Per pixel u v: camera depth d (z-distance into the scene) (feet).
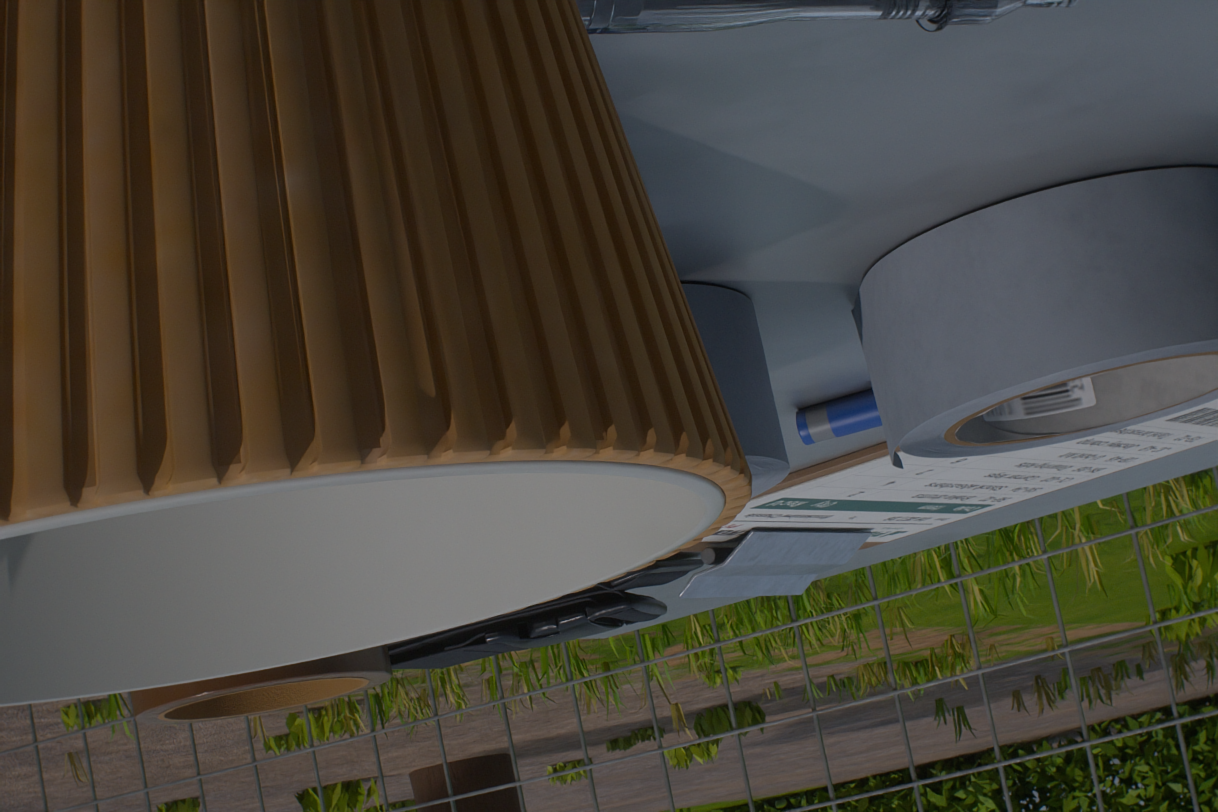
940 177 1.633
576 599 3.256
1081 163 1.668
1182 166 1.731
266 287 0.496
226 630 0.787
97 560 0.779
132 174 0.503
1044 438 1.983
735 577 3.184
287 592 0.789
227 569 0.789
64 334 0.486
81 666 0.770
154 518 0.787
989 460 2.903
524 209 0.547
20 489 0.474
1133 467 3.354
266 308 0.494
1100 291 1.687
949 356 1.748
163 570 0.786
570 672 8.303
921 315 1.774
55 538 0.773
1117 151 1.655
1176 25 1.396
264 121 0.517
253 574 0.789
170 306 0.488
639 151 1.440
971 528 3.660
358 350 0.502
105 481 0.471
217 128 0.509
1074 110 1.534
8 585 0.761
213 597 0.788
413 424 0.496
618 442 0.534
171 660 0.782
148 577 0.784
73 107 0.508
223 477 0.480
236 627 0.787
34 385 0.479
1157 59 1.457
